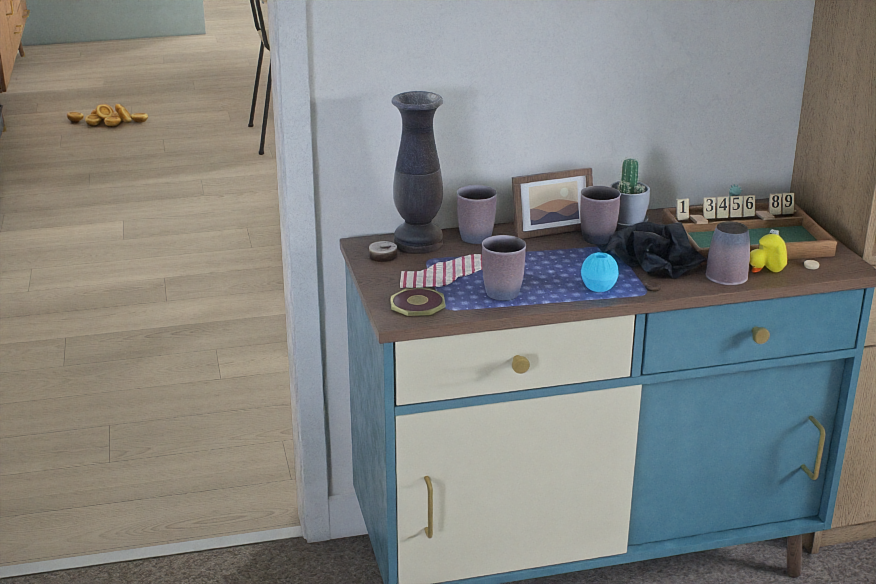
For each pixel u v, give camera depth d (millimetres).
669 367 2297
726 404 2401
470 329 2144
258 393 3389
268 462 3084
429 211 2365
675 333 2266
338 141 2402
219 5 7647
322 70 2332
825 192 2527
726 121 2584
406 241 2391
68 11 6758
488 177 2512
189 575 2685
